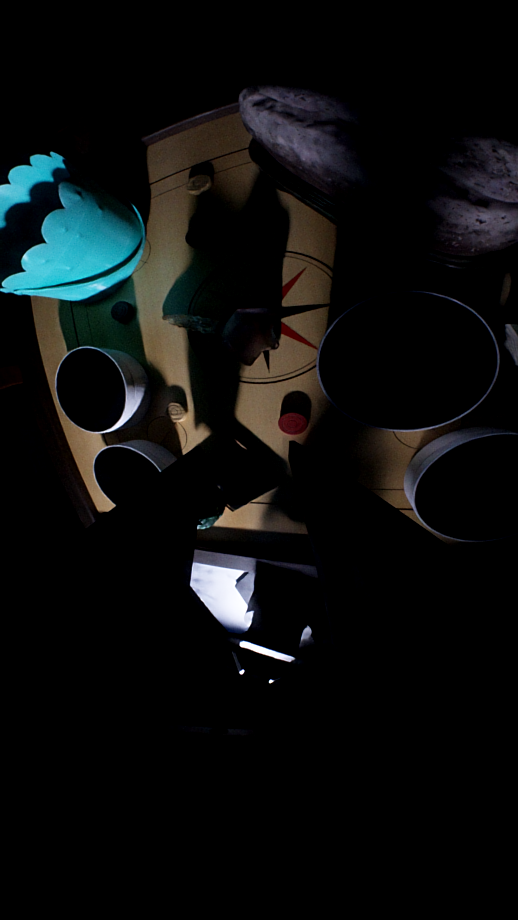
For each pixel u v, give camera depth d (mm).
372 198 100
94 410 289
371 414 191
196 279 222
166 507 54
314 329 211
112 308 258
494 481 176
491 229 82
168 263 221
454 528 204
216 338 244
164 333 260
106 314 272
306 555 324
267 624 373
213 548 364
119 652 50
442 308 141
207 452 309
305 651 447
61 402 305
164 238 208
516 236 82
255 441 281
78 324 292
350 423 238
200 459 77
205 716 991
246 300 218
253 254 194
